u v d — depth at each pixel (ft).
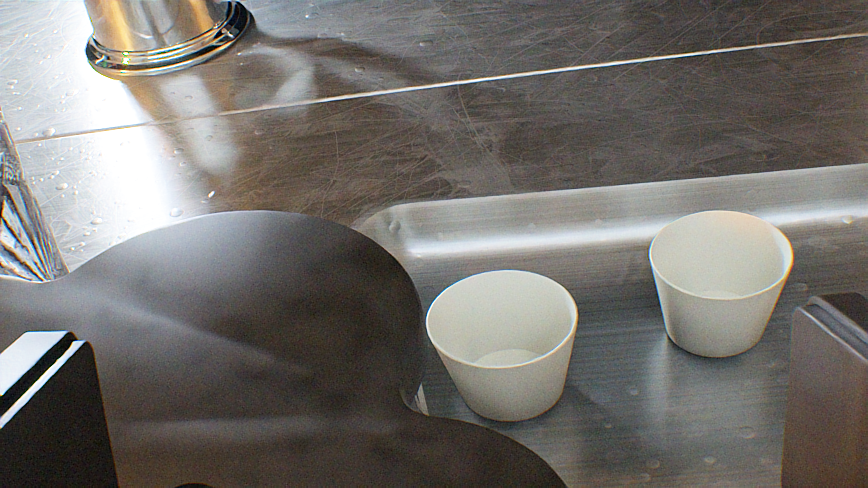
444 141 1.883
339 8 2.338
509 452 0.481
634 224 1.595
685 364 1.388
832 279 1.463
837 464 0.342
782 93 1.846
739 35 2.019
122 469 0.504
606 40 2.072
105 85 2.227
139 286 0.614
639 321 1.465
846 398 0.335
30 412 0.334
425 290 1.584
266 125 2.009
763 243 1.366
